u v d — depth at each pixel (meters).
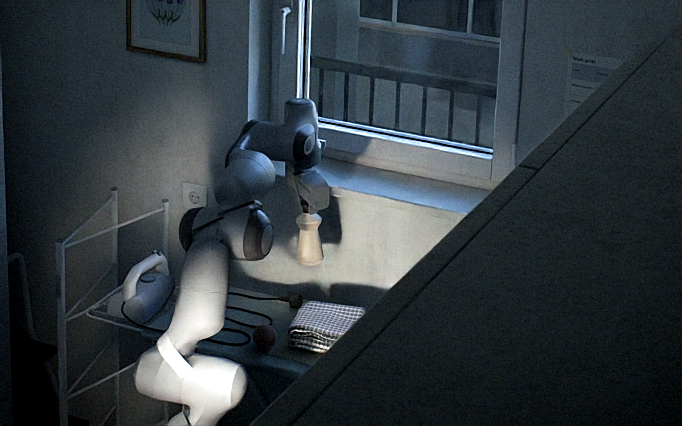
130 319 3.375
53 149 4.044
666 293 0.766
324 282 3.737
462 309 0.736
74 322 4.163
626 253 0.819
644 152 1.001
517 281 0.774
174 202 3.896
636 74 1.206
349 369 0.666
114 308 3.450
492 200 0.900
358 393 0.644
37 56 3.990
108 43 3.869
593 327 0.721
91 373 4.180
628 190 0.923
